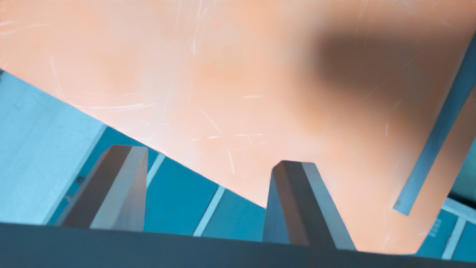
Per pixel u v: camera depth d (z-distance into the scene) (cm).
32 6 40.9
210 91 40.4
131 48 40.8
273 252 6.0
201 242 6.0
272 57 40.6
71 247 5.7
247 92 40.3
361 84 40.0
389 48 40.3
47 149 306.2
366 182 38.9
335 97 39.9
